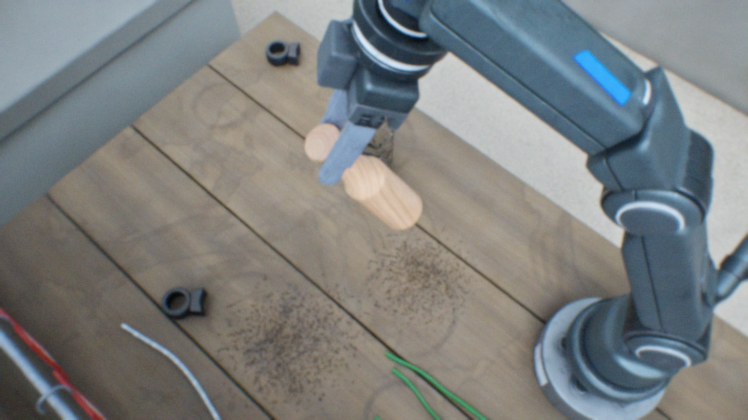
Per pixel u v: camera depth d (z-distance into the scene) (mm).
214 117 885
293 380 709
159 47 1001
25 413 513
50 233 798
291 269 774
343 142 433
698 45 1797
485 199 821
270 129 875
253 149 859
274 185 831
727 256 608
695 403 696
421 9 335
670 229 347
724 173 1761
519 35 272
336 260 780
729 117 1854
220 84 913
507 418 689
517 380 709
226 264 777
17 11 903
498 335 734
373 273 771
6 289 762
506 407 695
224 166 846
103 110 988
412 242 791
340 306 759
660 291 417
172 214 811
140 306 751
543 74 285
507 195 824
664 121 317
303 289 761
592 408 649
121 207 816
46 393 405
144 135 872
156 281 767
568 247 788
